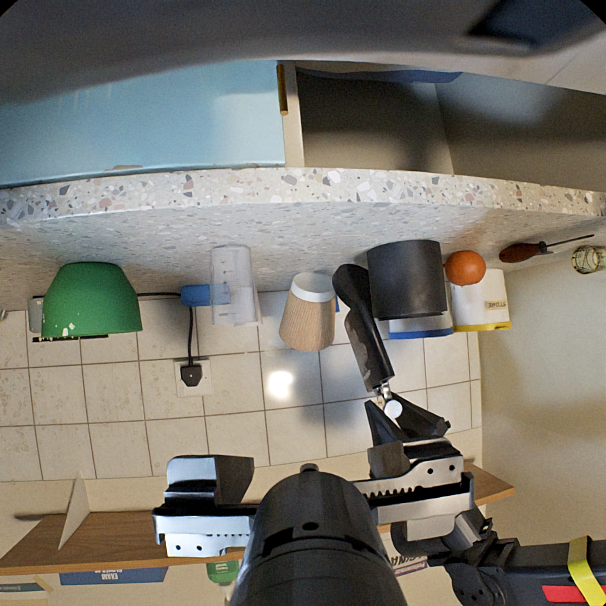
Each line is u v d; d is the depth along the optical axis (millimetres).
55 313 323
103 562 554
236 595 80
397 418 402
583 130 513
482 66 175
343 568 78
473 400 922
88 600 722
